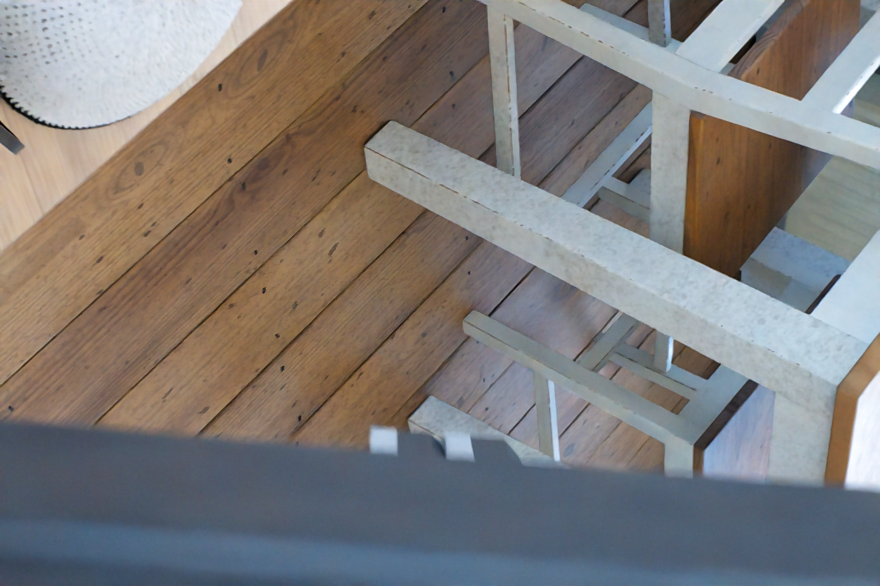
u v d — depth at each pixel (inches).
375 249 100.11
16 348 78.78
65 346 81.55
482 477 5.71
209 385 92.57
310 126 89.64
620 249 87.62
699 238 88.28
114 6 27.47
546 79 107.49
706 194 86.47
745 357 84.44
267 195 89.24
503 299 116.40
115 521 5.07
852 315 84.07
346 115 91.79
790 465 88.53
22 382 80.18
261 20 32.78
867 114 122.80
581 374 108.79
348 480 5.57
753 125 80.50
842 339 82.86
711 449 104.76
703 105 81.77
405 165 92.62
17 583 4.83
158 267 84.62
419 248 104.08
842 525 5.54
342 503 5.37
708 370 154.76
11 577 4.86
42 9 26.97
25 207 29.85
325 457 5.77
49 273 78.32
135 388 87.51
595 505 5.54
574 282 89.56
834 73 80.56
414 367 110.12
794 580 5.09
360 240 98.34
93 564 4.99
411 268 104.35
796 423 85.83
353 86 91.16
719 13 84.96
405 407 111.61
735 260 93.85
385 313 104.25
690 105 82.36
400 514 5.32
